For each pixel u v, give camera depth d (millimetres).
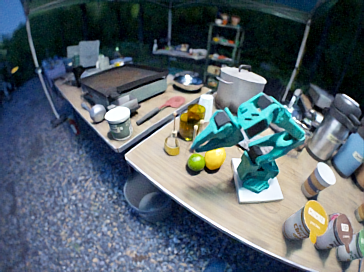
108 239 758
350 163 320
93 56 1061
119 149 472
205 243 806
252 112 197
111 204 974
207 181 388
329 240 158
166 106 674
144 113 643
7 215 556
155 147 480
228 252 742
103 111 550
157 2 1972
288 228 239
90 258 614
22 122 1785
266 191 340
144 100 747
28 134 1499
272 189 344
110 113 451
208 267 622
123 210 951
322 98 786
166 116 631
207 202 338
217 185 378
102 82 662
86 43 915
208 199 345
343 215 167
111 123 432
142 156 445
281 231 260
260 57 6745
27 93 3328
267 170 320
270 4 1295
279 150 256
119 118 428
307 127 380
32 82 4839
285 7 1174
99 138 1547
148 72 786
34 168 1072
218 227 292
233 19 1716
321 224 171
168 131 549
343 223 152
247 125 191
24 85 4782
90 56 1030
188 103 740
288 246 224
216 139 257
